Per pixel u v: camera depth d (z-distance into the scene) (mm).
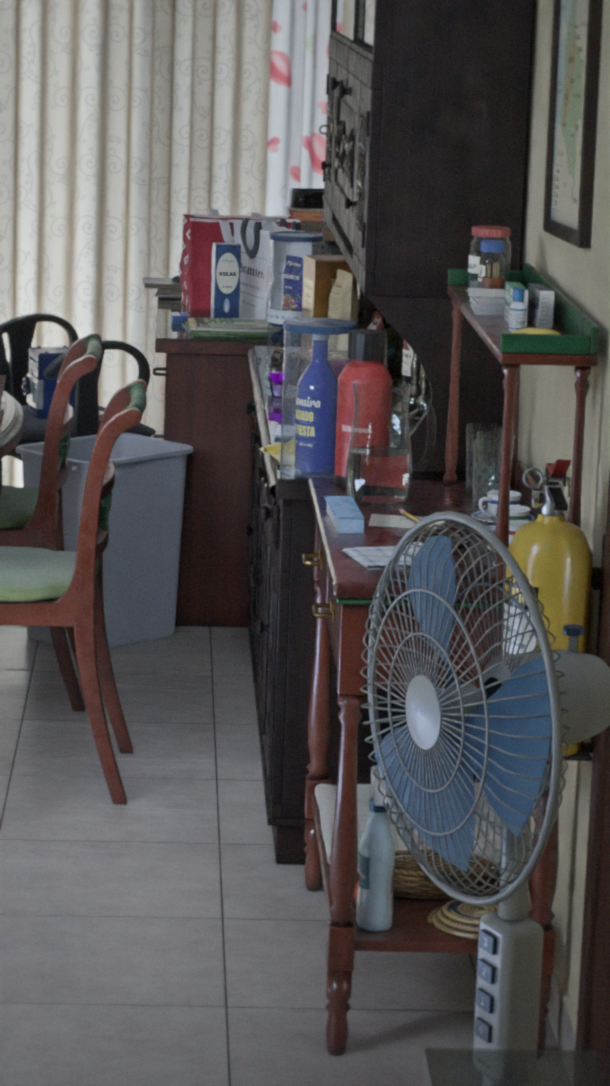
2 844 5629
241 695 6805
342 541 4729
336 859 4539
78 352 6818
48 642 7221
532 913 4583
